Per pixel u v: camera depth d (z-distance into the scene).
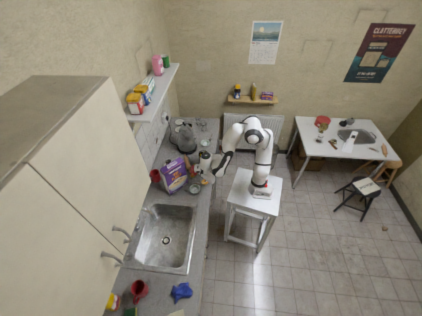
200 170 1.549
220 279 2.060
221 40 2.121
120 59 1.264
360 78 2.238
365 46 2.005
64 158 0.505
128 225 0.876
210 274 2.094
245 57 2.221
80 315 0.598
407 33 1.880
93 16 0.995
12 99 0.591
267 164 1.377
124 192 0.824
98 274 0.676
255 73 2.339
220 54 2.228
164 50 2.072
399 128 2.609
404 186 2.489
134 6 1.395
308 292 1.955
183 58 2.305
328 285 1.988
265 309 1.877
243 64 2.280
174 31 2.107
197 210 1.593
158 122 2.015
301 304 1.893
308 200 2.645
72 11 0.864
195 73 2.422
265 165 1.375
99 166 0.650
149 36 1.678
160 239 1.619
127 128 0.817
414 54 2.002
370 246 2.225
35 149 0.439
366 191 2.188
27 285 0.426
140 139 1.620
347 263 2.117
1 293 0.373
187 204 1.633
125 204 0.839
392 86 2.262
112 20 1.153
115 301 1.143
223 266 2.142
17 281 0.404
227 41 2.122
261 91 2.496
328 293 1.944
